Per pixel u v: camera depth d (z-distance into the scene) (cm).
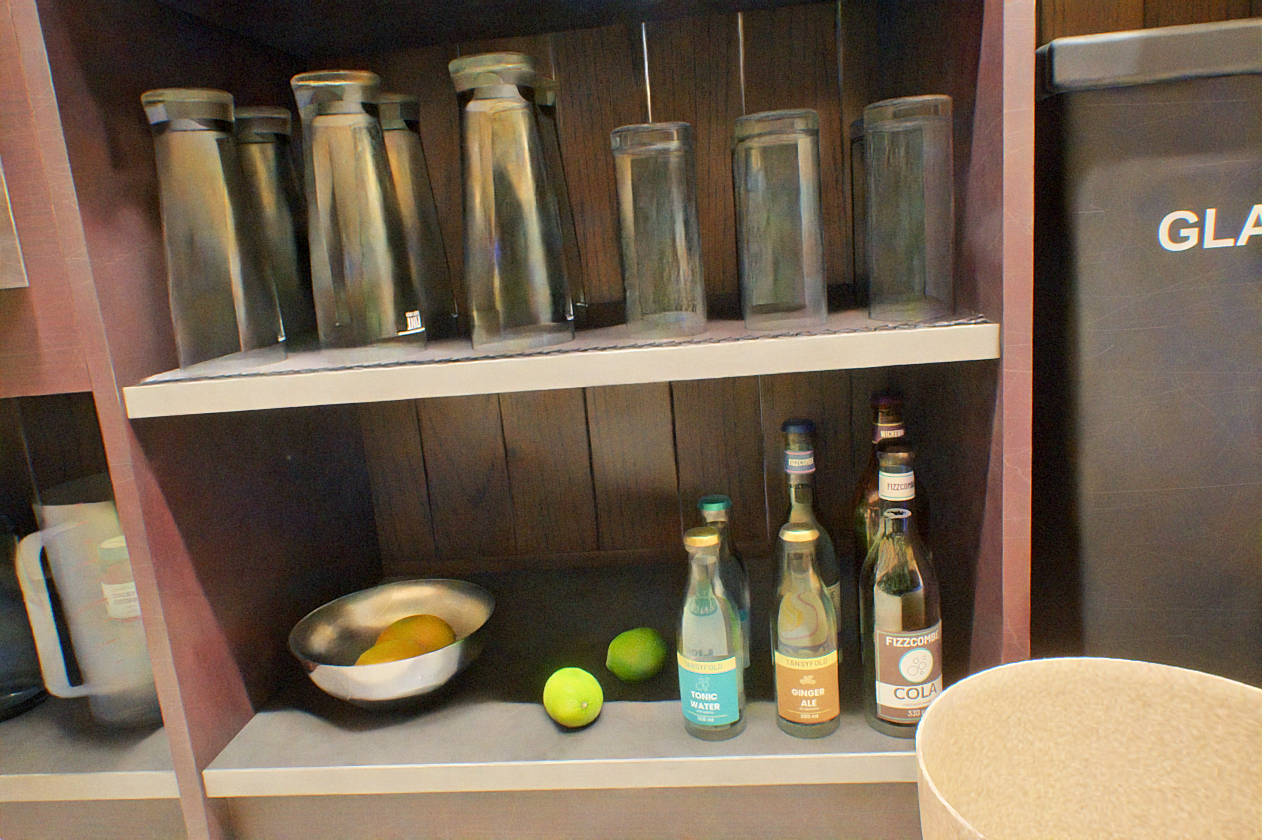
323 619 85.7
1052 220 63.8
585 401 107.0
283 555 88.5
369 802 75.2
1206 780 56.8
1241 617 67.3
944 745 56.7
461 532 111.5
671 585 102.8
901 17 83.1
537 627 94.8
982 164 61.3
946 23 68.0
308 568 93.5
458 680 84.7
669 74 97.7
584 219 101.9
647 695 78.9
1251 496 64.8
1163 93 58.1
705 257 101.6
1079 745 60.1
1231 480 64.6
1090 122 59.1
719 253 101.3
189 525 73.5
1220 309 61.5
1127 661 58.4
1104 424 64.3
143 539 68.1
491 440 108.5
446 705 80.2
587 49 97.9
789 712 70.1
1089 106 58.8
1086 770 60.3
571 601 100.8
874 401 74.1
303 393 65.1
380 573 112.3
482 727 76.1
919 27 76.5
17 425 113.7
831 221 99.5
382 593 90.1
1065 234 62.2
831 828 71.9
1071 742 60.2
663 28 96.7
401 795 74.7
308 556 93.6
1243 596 66.9
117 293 66.5
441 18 87.3
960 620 75.6
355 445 107.3
